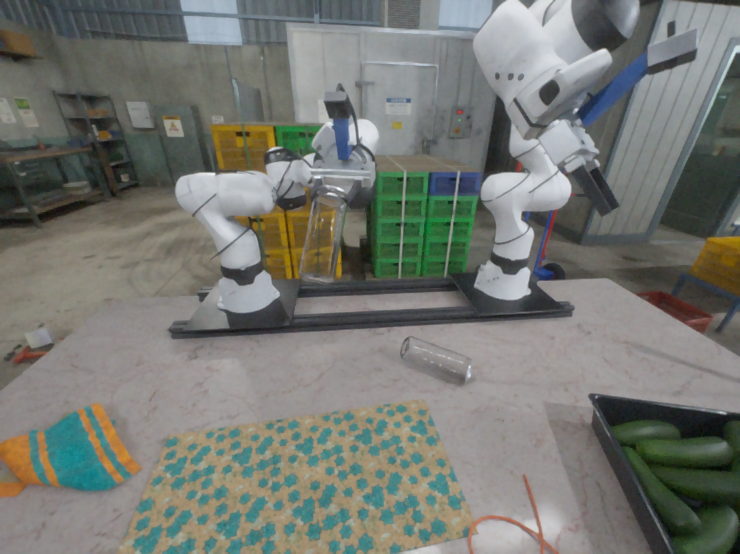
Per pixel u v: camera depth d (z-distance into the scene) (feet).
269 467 1.858
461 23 20.849
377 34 13.420
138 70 19.381
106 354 2.725
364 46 13.560
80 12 18.075
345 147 2.078
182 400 2.299
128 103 19.706
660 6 9.352
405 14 14.497
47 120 16.537
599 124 11.788
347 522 1.610
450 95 14.926
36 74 16.007
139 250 11.743
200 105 20.691
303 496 1.718
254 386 2.432
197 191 2.565
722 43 10.059
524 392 2.422
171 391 2.372
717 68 10.411
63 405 2.237
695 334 3.127
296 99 14.145
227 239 2.759
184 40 18.933
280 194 3.573
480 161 16.615
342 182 2.141
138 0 18.215
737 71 12.580
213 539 1.533
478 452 1.977
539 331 3.133
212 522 1.598
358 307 3.478
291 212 7.853
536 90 1.302
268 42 19.545
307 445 1.988
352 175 2.088
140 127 20.399
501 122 18.494
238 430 2.074
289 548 1.507
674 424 2.071
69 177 17.788
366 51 13.655
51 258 10.969
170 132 19.961
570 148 1.252
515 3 1.372
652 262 11.527
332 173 2.105
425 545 1.529
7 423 2.096
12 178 12.813
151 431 2.068
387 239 8.522
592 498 1.741
